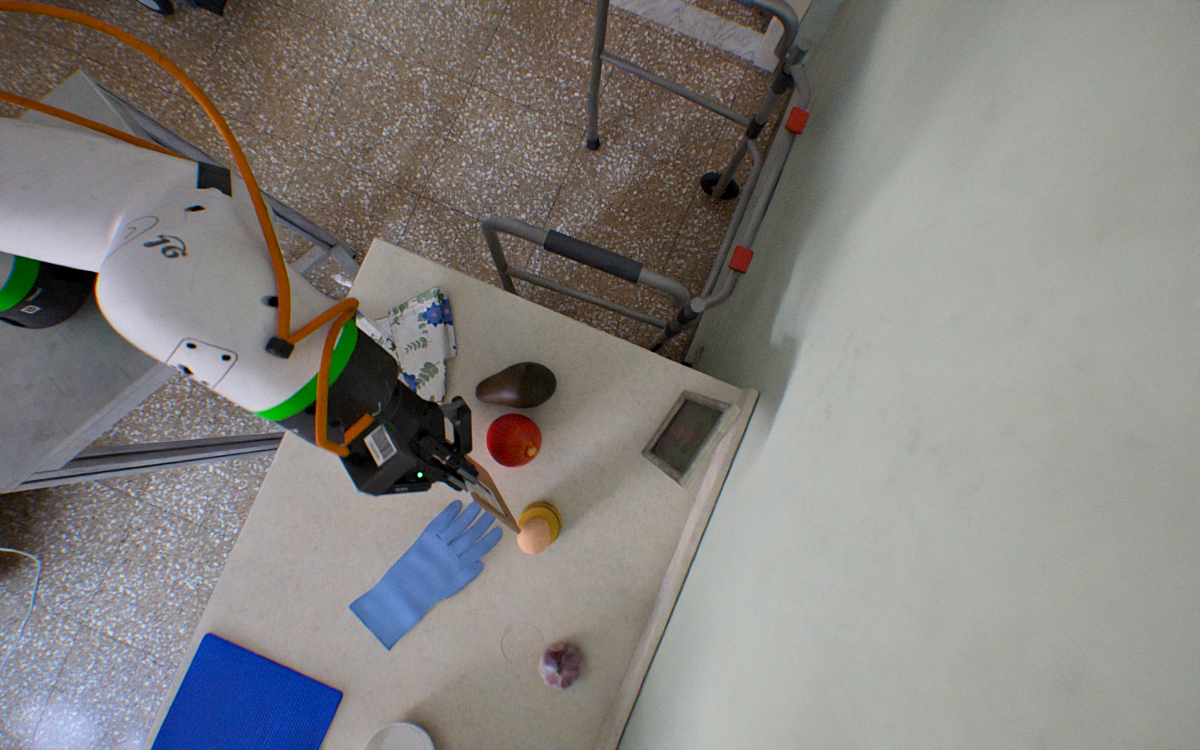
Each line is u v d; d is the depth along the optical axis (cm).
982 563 24.7
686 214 168.3
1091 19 33.4
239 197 41.4
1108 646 18.3
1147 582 17.9
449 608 72.6
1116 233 25.0
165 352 33.9
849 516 37.3
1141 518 18.9
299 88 169.8
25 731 156.7
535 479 73.8
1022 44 40.5
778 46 95.7
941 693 24.0
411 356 72.2
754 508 55.5
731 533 59.1
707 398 65.9
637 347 75.1
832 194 75.0
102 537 160.5
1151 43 27.5
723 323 118.9
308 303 38.5
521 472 73.8
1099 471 21.1
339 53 170.7
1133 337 22.0
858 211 61.4
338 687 71.8
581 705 71.9
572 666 68.7
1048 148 32.4
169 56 170.1
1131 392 21.1
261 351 35.9
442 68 170.6
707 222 168.2
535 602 72.7
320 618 72.3
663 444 70.8
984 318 31.8
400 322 72.6
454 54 171.0
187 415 163.0
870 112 73.0
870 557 33.1
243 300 34.3
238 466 162.2
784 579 42.8
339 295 165.8
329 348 37.4
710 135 170.0
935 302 37.7
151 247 31.2
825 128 97.2
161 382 80.2
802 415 53.1
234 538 160.8
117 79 169.5
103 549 160.3
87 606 159.2
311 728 71.1
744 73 171.4
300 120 169.2
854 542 35.4
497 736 71.6
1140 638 17.4
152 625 159.0
